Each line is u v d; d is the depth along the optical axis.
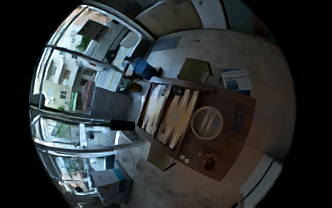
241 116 0.336
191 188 0.777
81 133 0.814
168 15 0.876
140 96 1.639
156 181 1.116
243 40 0.551
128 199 1.535
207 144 0.446
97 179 1.002
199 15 0.676
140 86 1.643
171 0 0.481
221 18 0.508
